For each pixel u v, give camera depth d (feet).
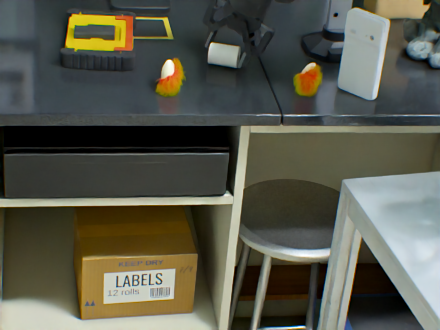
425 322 5.552
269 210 7.564
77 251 7.487
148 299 7.405
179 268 7.318
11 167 6.430
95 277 7.217
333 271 6.712
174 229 7.505
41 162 6.442
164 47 7.081
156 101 6.422
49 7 7.485
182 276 7.360
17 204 6.606
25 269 7.830
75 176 6.529
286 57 7.105
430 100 6.738
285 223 7.441
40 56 6.812
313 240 7.288
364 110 6.547
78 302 7.557
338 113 6.485
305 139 8.722
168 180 6.643
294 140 8.712
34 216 8.419
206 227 7.901
